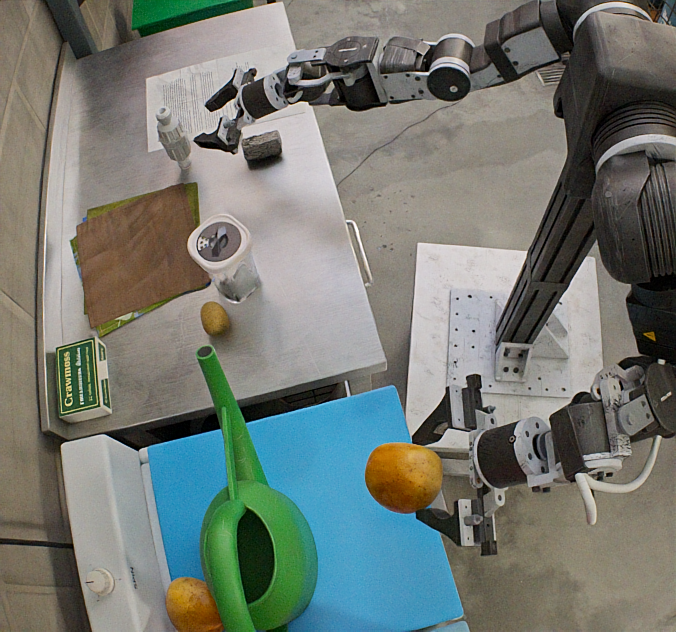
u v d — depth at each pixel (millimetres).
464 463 1399
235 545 475
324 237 902
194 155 975
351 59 725
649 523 1454
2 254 718
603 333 1696
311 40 2240
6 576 508
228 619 444
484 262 1255
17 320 730
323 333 834
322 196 935
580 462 422
